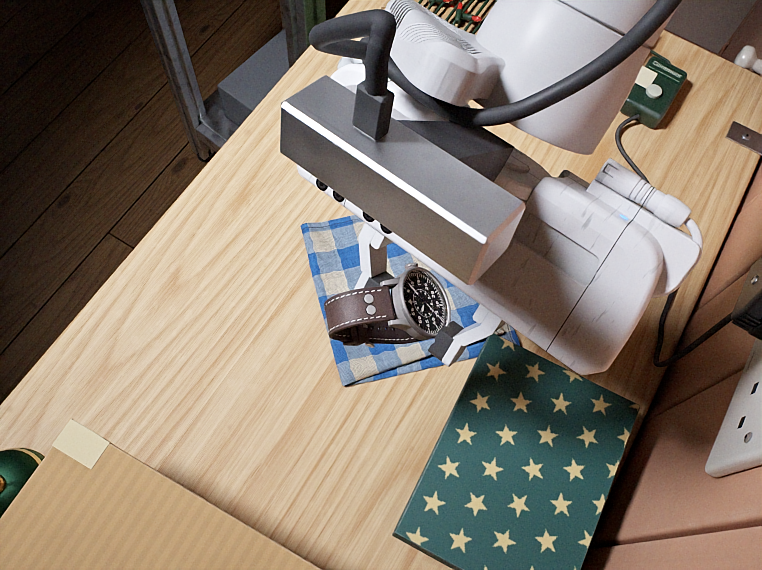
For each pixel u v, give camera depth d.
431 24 0.284
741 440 0.370
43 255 1.453
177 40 1.225
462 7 0.743
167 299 0.610
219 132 1.421
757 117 0.725
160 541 0.423
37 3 1.731
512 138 0.698
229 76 1.355
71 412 0.566
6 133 1.571
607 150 0.698
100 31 1.704
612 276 0.309
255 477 0.553
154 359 0.588
